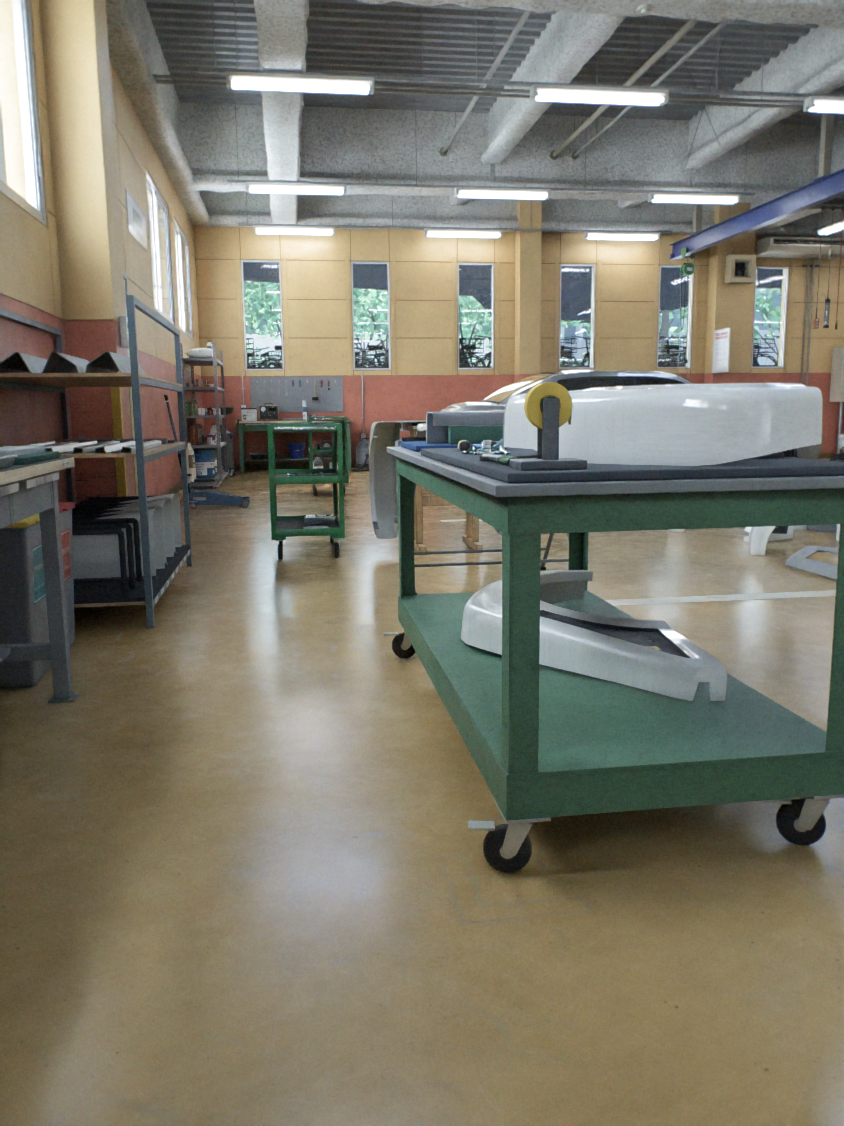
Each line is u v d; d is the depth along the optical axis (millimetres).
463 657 2559
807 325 15576
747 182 12480
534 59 9628
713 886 1768
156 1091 1250
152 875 1835
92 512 4604
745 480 1678
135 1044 1344
